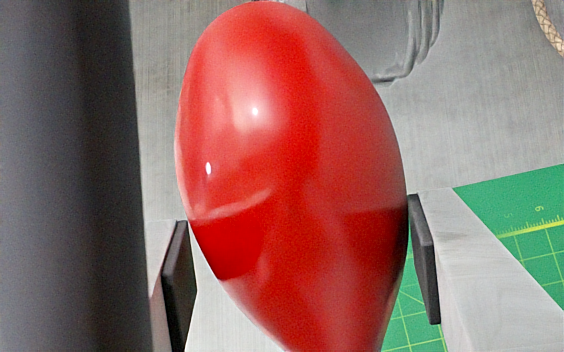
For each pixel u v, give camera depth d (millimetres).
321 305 244
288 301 244
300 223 238
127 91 62
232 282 247
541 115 461
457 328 194
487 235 223
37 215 61
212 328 432
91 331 64
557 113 461
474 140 459
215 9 504
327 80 242
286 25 247
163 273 227
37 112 59
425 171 455
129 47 62
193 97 247
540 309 186
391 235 245
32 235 61
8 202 61
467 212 238
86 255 62
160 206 460
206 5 505
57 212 61
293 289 243
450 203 245
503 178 446
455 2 492
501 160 454
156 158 470
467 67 476
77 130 60
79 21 58
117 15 60
